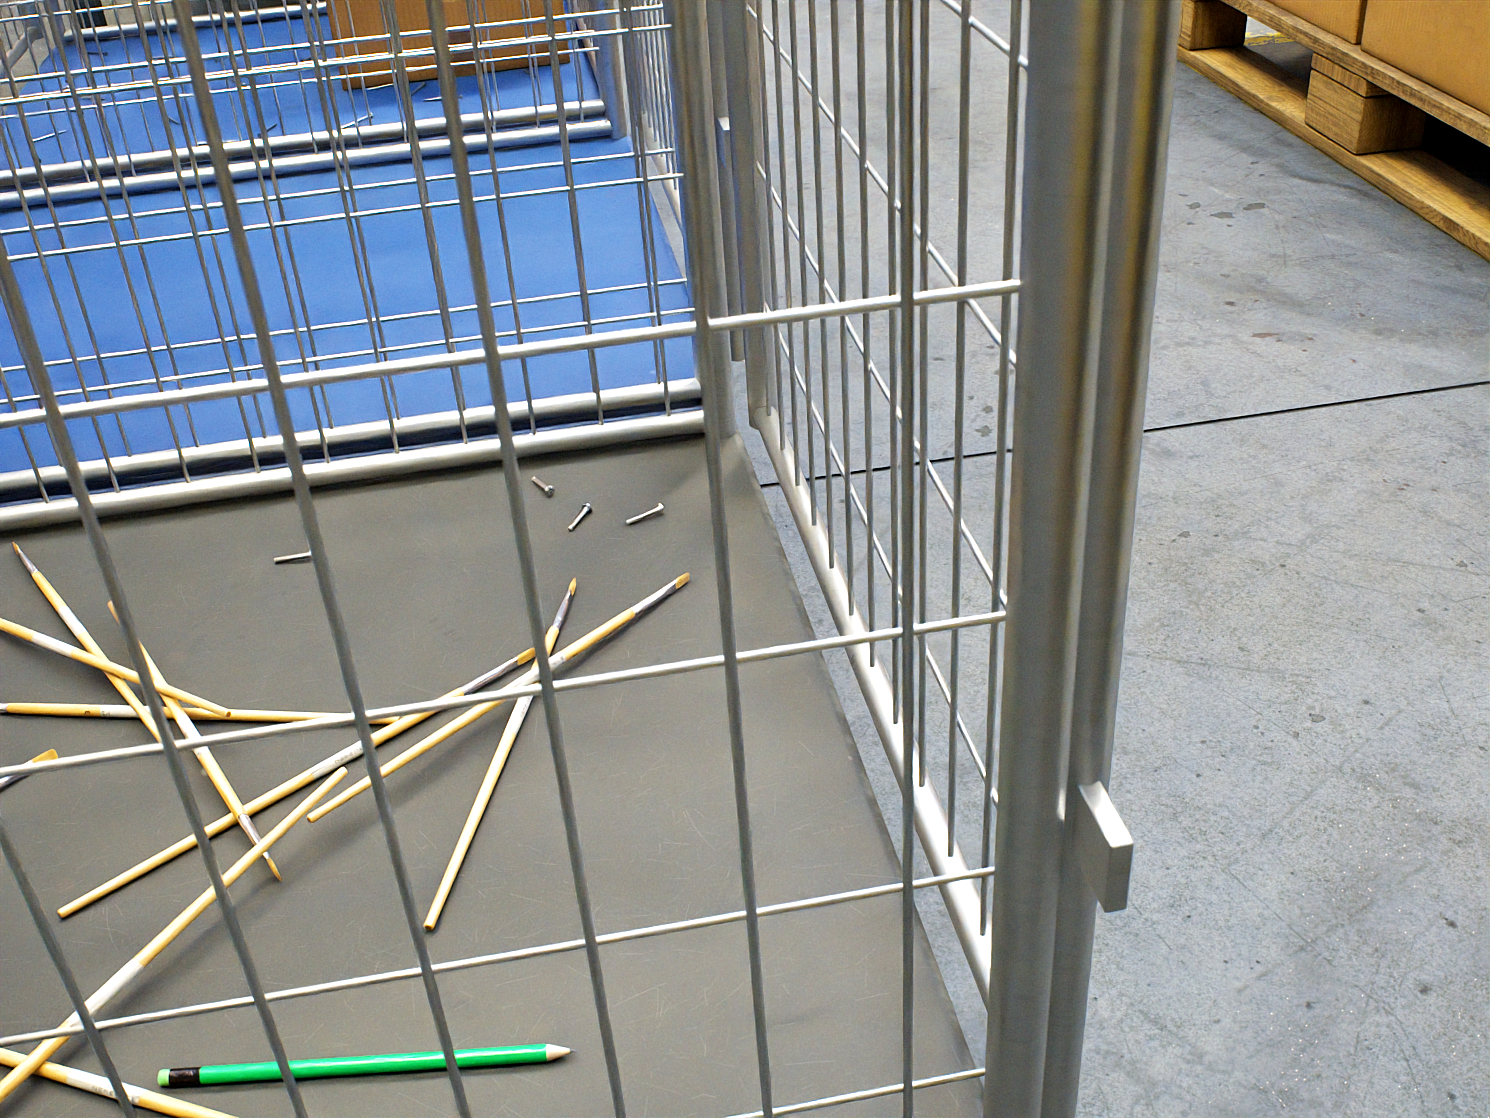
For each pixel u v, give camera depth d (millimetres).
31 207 1675
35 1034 450
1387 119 1974
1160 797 1044
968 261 1828
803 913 744
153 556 1051
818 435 1494
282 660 942
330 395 1242
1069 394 379
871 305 370
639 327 1316
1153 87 370
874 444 1473
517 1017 700
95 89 943
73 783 855
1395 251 1786
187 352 1328
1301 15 2112
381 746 867
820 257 810
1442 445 1412
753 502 1065
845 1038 680
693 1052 678
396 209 1019
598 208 1561
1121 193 386
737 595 972
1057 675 429
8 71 973
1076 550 408
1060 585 411
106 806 837
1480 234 1760
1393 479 1367
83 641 953
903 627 422
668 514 1058
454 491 1101
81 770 864
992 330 536
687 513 1058
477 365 1272
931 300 371
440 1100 664
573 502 1079
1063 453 388
